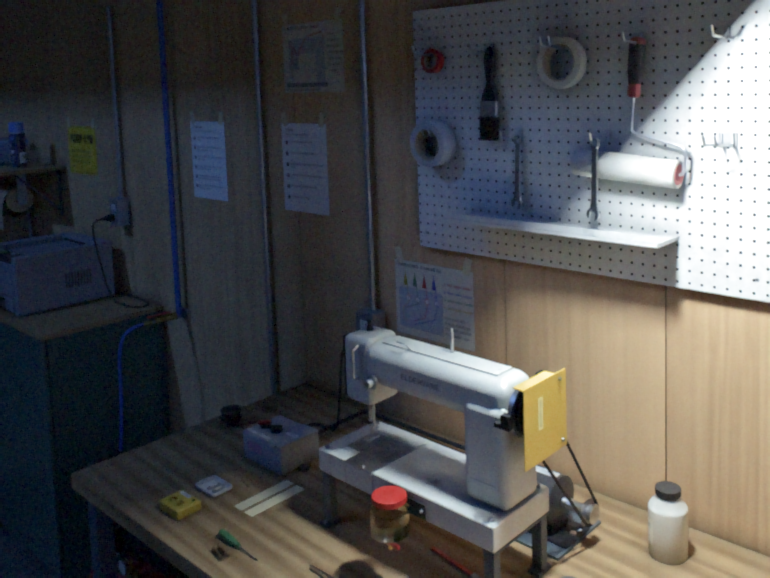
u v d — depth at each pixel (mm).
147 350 3030
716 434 1578
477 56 1872
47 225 3777
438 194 1998
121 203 3161
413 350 1552
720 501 1585
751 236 1470
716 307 1553
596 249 1699
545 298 1831
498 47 1827
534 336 1863
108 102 3231
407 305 2145
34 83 3726
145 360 3026
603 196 1675
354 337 1644
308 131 2365
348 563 1542
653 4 1559
